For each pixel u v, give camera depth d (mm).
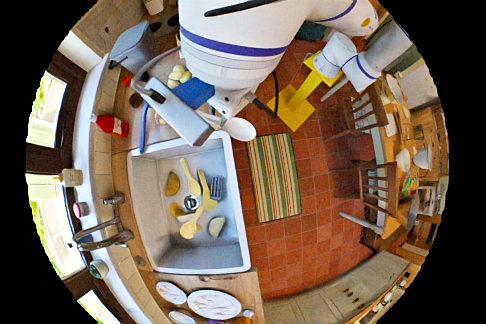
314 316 775
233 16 52
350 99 1012
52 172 226
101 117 359
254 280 488
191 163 761
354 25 66
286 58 1510
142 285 458
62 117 287
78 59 259
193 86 128
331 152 1434
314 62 716
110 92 502
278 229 1387
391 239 917
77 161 357
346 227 1376
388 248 1320
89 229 277
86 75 387
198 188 711
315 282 1328
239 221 516
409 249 922
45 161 182
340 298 863
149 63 103
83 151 360
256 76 108
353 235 1366
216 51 79
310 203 1401
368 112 733
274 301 1262
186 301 478
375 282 742
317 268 1344
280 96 1461
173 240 733
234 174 527
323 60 646
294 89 1467
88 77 385
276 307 1109
